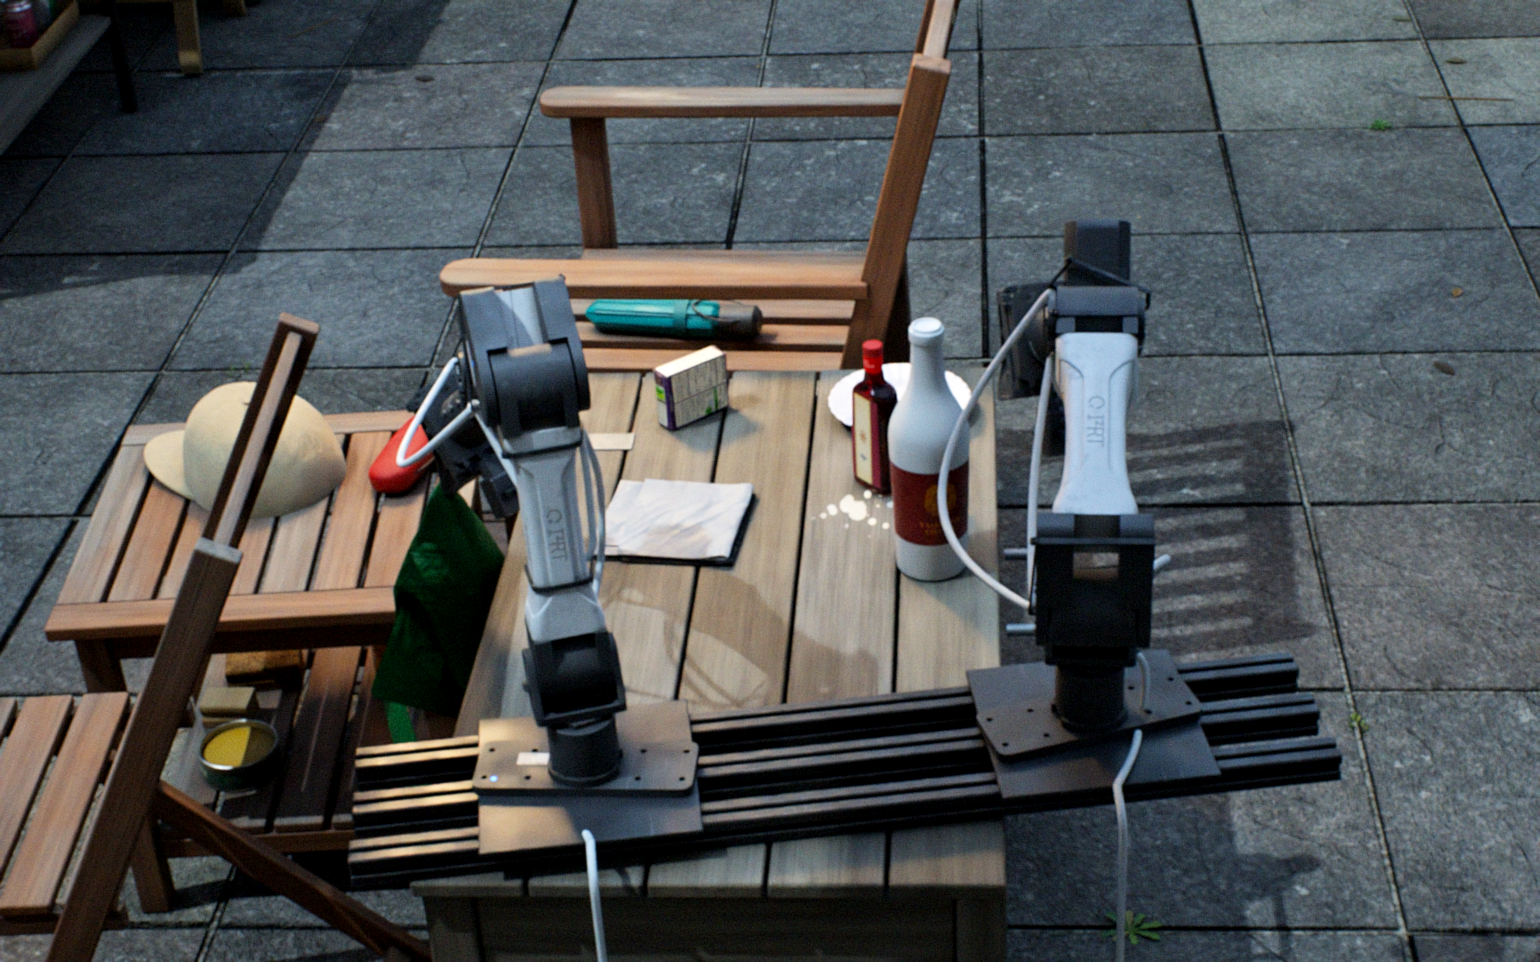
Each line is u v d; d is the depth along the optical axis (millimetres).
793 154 4800
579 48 5365
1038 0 5471
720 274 2916
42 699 2536
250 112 5139
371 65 5347
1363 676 3221
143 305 4371
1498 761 3052
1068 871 2915
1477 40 5130
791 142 4852
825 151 4804
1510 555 3449
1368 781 3037
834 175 4702
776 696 2342
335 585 2735
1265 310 4134
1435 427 3765
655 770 2177
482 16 5572
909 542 2479
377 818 2179
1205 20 5312
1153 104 4922
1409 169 4592
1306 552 3483
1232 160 4670
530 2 5635
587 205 3503
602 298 2920
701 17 5492
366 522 2849
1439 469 3658
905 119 2760
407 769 2238
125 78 5135
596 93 3435
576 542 2087
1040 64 5140
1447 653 3255
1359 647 3277
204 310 4340
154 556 2809
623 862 2142
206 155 4951
